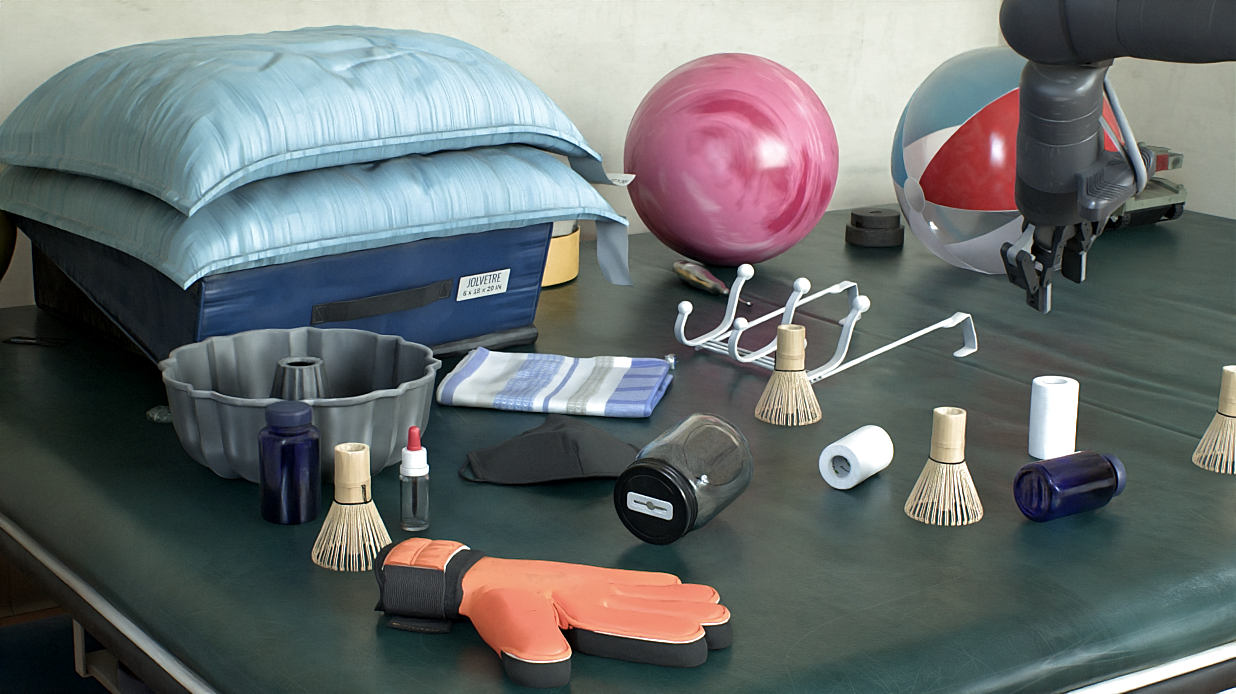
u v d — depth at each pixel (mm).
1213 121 3409
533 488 1903
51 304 2520
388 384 2049
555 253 2713
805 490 1912
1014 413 2181
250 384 2053
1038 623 1610
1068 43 1625
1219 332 2546
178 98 2094
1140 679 1650
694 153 2716
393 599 1560
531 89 2315
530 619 1498
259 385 2059
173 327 2147
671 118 2741
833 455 1910
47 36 2789
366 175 2187
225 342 2028
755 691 1465
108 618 1751
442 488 1901
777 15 3490
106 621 1761
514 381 2205
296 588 1647
